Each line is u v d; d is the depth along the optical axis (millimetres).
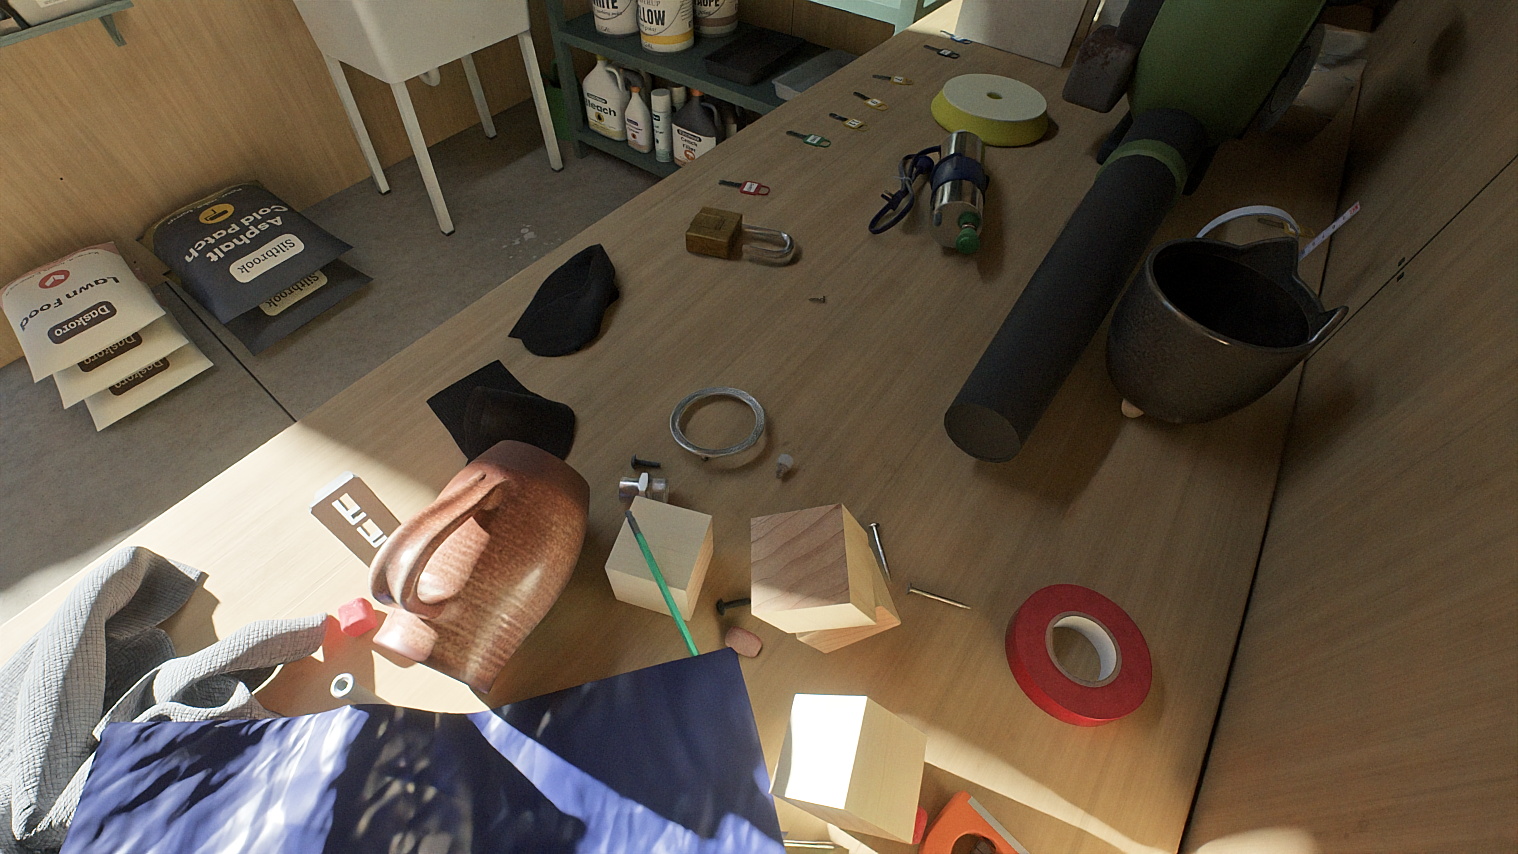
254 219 1740
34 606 389
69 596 356
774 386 510
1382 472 341
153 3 1617
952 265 608
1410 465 320
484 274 1976
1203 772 340
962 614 392
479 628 319
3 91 1472
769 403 499
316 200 2234
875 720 295
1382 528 313
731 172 711
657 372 519
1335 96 689
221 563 410
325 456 466
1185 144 596
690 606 378
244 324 1710
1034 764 337
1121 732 347
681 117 1980
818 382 513
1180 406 433
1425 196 484
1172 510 437
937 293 582
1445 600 247
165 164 1818
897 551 419
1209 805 317
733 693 337
